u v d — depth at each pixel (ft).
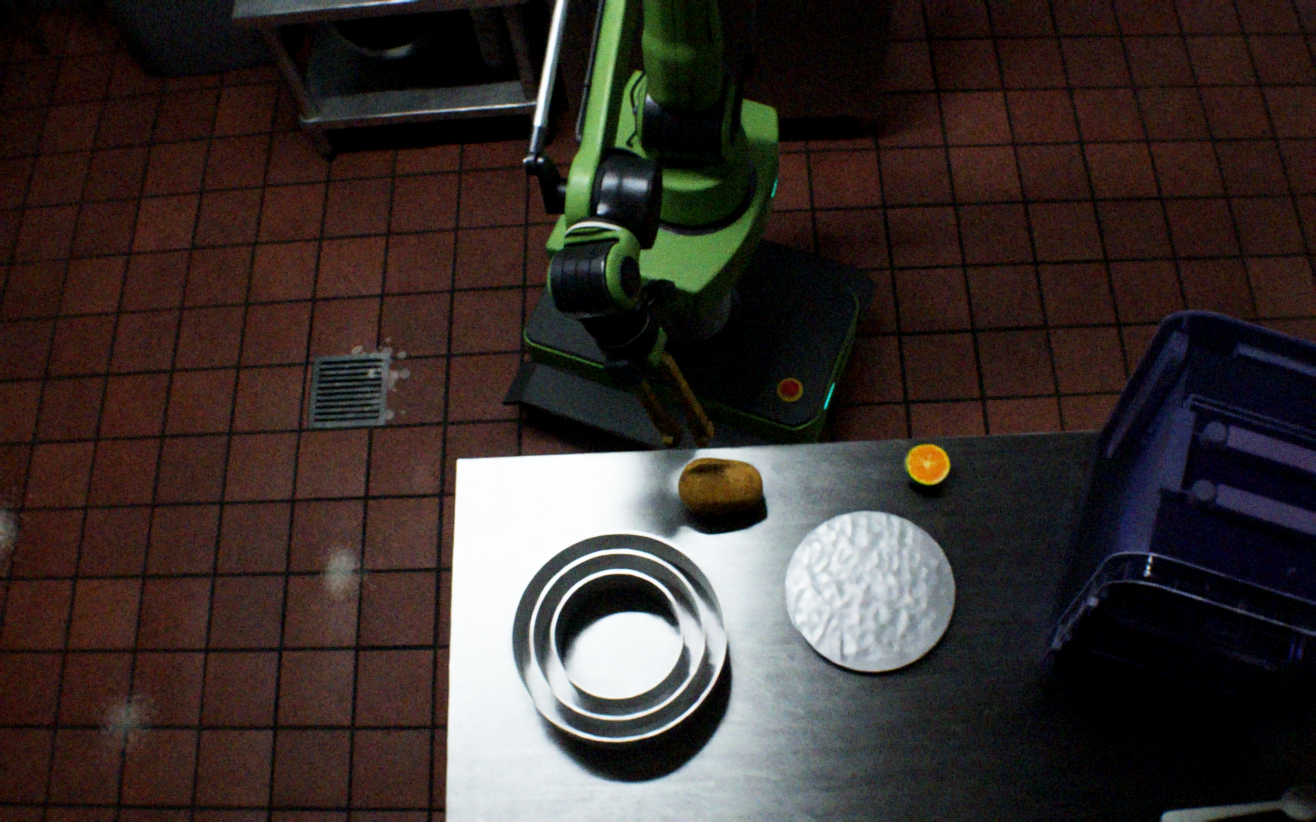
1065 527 5.271
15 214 9.945
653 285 4.796
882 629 5.110
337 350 9.216
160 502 8.817
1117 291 9.019
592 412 8.331
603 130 4.564
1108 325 8.924
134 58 10.533
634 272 4.468
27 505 8.871
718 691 5.090
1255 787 4.776
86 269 9.669
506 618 5.267
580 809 4.931
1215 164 9.414
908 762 4.924
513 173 9.745
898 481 5.403
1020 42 9.984
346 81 9.528
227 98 10.263
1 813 7.960
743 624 5.196
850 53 8.639
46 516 8.824
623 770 4.984
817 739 4.986
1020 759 4.896
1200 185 9.345
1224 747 4.851
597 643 5.202
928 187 9.467
